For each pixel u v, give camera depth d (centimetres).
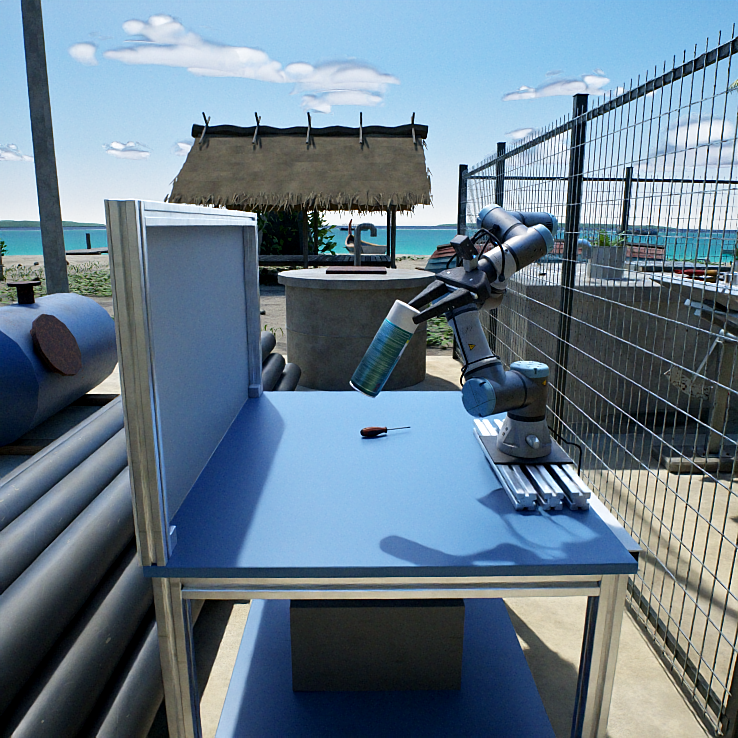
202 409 143.4
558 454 141.2
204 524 117.0
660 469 332.3
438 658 139.4
